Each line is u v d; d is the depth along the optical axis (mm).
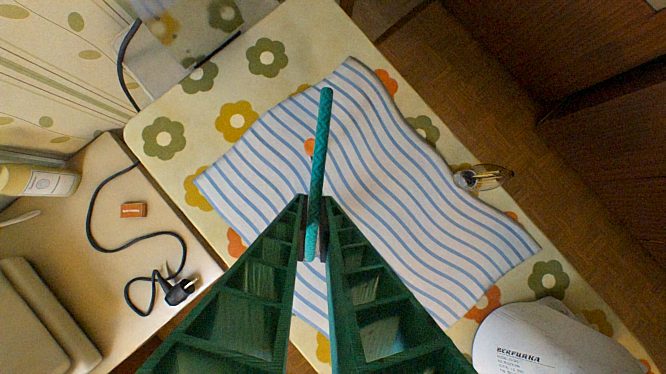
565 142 1128
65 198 465
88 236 455
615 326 310
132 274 459
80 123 434
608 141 981
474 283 306
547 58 1093
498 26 1156
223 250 298
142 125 306
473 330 302
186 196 301
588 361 214
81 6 307
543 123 1146
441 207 313
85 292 453
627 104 852
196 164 305
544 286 311
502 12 1101
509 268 310
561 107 1150
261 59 320
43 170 403
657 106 793
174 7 229
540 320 272
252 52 320
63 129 421
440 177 315
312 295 297
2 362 329
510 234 313
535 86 1223
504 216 315
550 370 223
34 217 460
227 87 315
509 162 1240
